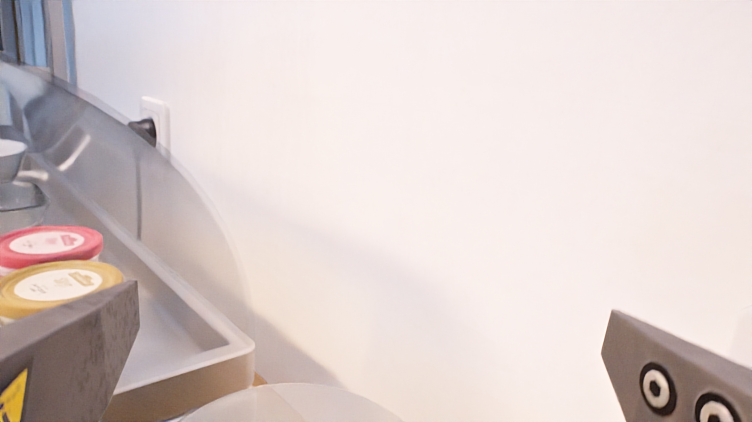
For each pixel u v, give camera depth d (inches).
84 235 17.95
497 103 12.16
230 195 22.76
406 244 14.94
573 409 11.60
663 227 9.79
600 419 11.16
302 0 17.31
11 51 51.24
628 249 10.31
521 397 12.59
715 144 9.04
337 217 17.22
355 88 15.83
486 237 12.82
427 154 13.96
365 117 15.64
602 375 11.01
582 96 10.65
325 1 16.43
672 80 9.41
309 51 17.34
